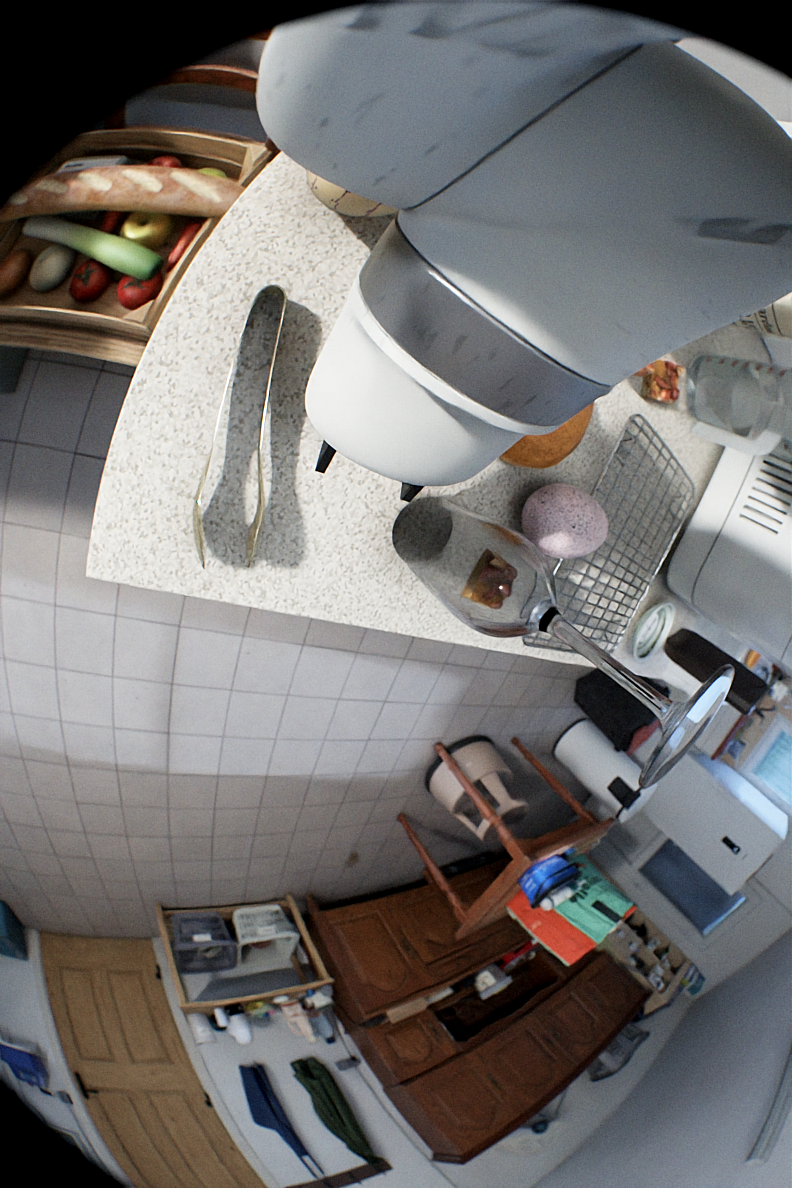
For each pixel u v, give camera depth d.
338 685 1.394
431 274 0.057
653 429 0.332
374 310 0.069
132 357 0.306
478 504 0.293
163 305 0.248
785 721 2.663
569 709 2.529
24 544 0.531
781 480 0.380
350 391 0.096
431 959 1.948
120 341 0.279
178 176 0.110
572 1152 1.000
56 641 0.696
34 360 0.326
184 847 1.311
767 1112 0.447
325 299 0.156
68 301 0.175
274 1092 0.983
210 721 1.145
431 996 1.744
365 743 1.629
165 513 0.171
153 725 1.014
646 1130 0.894
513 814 1.829
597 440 0.323
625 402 0.315
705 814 2.483
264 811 1.489
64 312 0.151
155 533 0.173
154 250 0.212
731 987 2.139
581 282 0.051
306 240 0.127
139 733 0.990
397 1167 0.755
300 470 0.208
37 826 0.786
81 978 0.842
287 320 0.153
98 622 0.772
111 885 1.124
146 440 0.144
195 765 1.181
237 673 1.130
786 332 0.235
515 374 0.074
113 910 1.179
